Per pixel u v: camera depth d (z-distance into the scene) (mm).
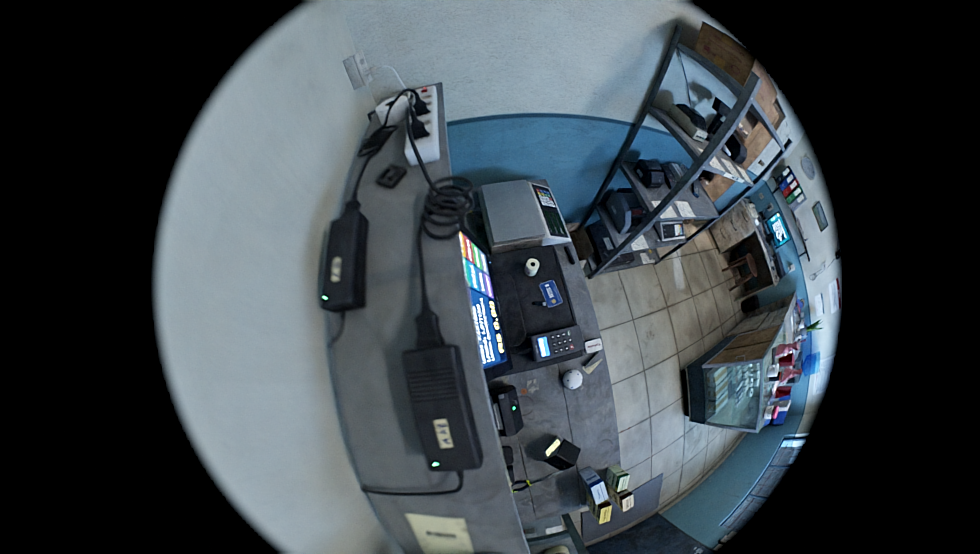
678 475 1030
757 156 573
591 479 511
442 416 171
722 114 342
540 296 712
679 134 485
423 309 213
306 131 200
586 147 859
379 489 162
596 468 596
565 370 731
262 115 87
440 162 305
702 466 992
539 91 563
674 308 1587
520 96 581
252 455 52
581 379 683
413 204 279
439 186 272
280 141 146
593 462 607
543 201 868
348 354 218
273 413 114
